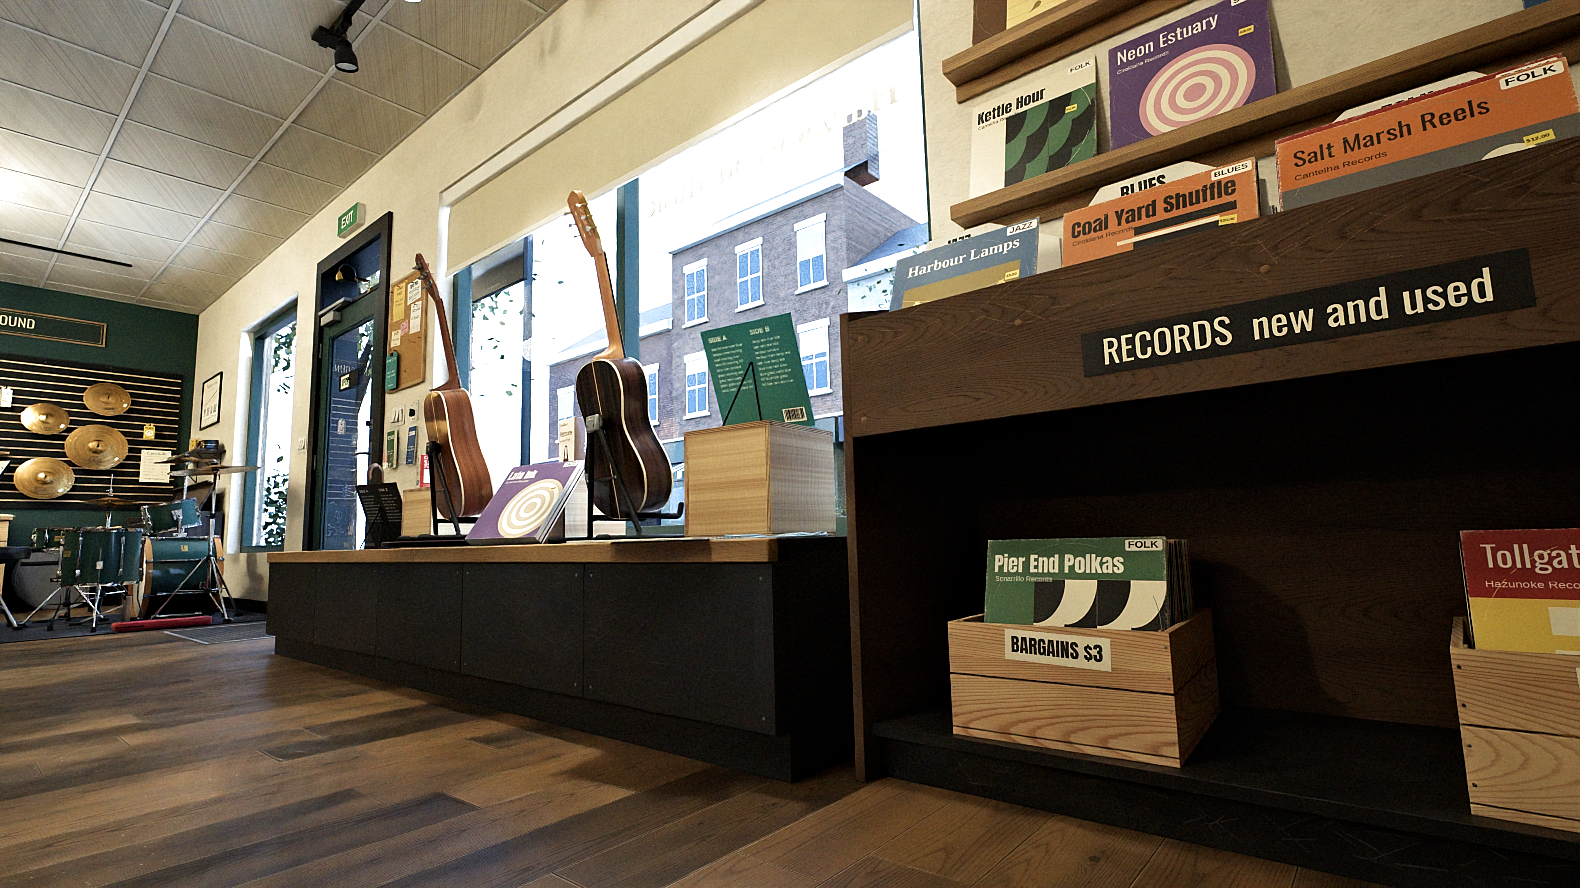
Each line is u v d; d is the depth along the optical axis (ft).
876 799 4.080
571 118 10.555
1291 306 3.167
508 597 6.349
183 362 24.054
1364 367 2.991
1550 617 3.084
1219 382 3.324
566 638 5.751
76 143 14.172
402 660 7.592
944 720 4.482
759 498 6.041
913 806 3.960
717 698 4.648
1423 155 3.281
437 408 9.087
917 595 5.038
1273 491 4.626
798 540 4.648
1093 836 3.508
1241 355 3.276
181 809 4.230
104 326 22.595
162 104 13.020
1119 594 4.072
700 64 8.904
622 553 5.315
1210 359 3.354
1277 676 4.540
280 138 14.193
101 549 14.513
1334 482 4.430
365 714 6.539
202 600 16.822
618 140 9.891
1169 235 4.095
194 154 14.682
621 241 9.981
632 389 6.941
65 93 12.638
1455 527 4.067
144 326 23.379
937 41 6.613
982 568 5.841
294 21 11.077
